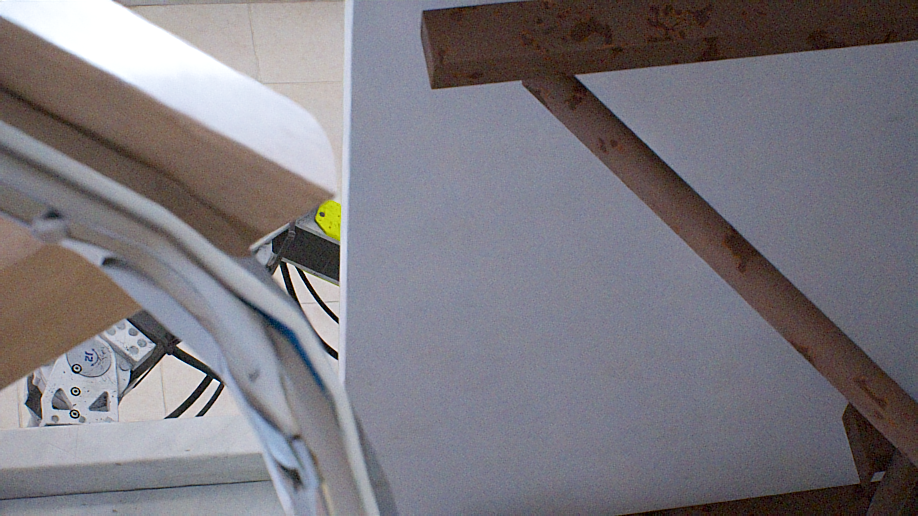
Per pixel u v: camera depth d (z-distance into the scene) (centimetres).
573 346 119.2
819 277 117.3
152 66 45.2
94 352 177.1
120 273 46.7
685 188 90.1
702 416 129.4
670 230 110.4
